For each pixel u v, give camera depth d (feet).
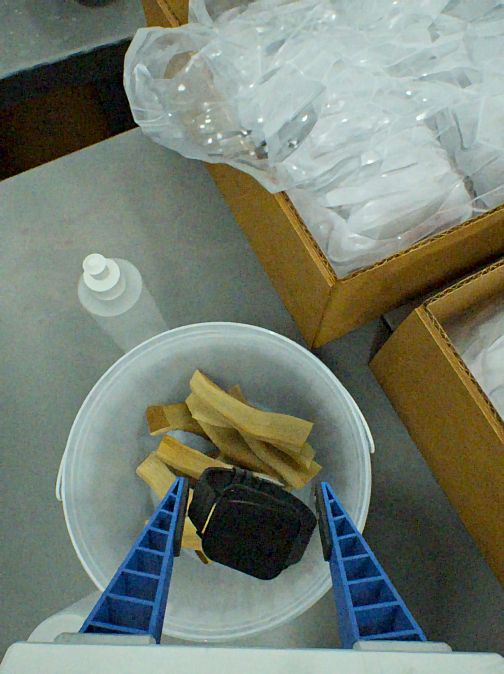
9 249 1.829
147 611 0.475
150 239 1.840
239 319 1.742
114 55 2.197
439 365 1.189
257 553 0.581
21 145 4.442
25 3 2.202
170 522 0.593
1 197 1.897
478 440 1.178
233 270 1.800
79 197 1.896
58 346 1.713
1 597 1.475
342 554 0.577
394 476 1.577
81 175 1.926
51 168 1.936
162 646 0.356
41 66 2.114
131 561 0.528
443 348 1.151
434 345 1.168
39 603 1.470
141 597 0.516
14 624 1.453
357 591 0.513
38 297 1.770
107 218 1.867
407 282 1.477
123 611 0.482
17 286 1.783
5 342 1.718
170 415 1.319
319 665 0.349
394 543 1.517
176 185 1.911
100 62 2.202
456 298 1.302
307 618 1.455
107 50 2.163
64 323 1.739
